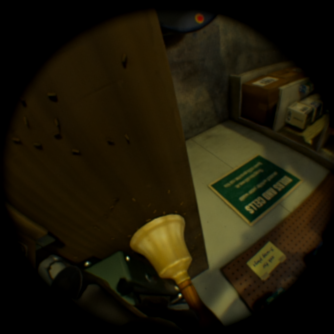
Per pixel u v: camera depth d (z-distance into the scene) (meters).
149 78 0.088
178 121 0.116
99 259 0.174
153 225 0.176
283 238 0.607
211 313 0.125
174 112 0.110
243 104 1.235
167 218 0.184
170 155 0.133
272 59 1.225
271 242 0.611
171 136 0.121
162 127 0.113
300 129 1.067
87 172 0.105
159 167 0.135
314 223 0.603
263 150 1.035
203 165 1.069
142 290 0.168
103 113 0.088
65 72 0.066
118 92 0.085
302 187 0.764
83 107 0.081
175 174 0.151
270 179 0.849
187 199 0.189
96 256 0.172
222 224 0.744
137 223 0.170
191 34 0.836
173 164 0.141
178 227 0.191
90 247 0.157
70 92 0.073
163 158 0.131
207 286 0.570
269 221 0.692
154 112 0.103
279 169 0.881
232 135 1.237
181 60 0.915
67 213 0.117
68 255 0.148
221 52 0.992
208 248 0.679
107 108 0.087
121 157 0.111
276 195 0.769
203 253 0.391
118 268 0.165
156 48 0.079
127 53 0.075
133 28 0.068
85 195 0.116
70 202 0.113
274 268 0.537
